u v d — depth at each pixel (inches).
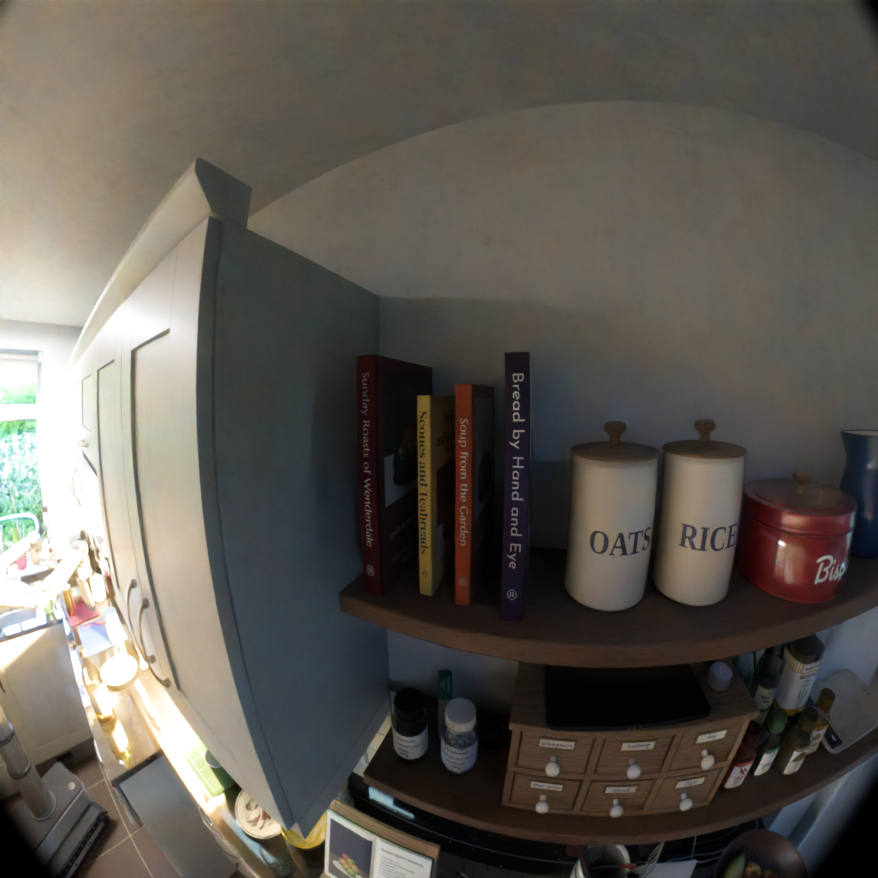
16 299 23.90
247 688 10.28
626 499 11.05
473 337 20.28
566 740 10.79
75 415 36.58
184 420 10.19
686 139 14.02
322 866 15.40
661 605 10.61
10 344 29.47
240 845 14.53
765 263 12.20
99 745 14.77
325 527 16.77
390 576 14.88
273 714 11.23
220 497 10.46
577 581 12.44
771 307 12.18
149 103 12.02
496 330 19.69
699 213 14.15
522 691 13.55
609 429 12.94
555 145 17.82
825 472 9.94
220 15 9.15
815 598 5.67
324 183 25.48
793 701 7.22
